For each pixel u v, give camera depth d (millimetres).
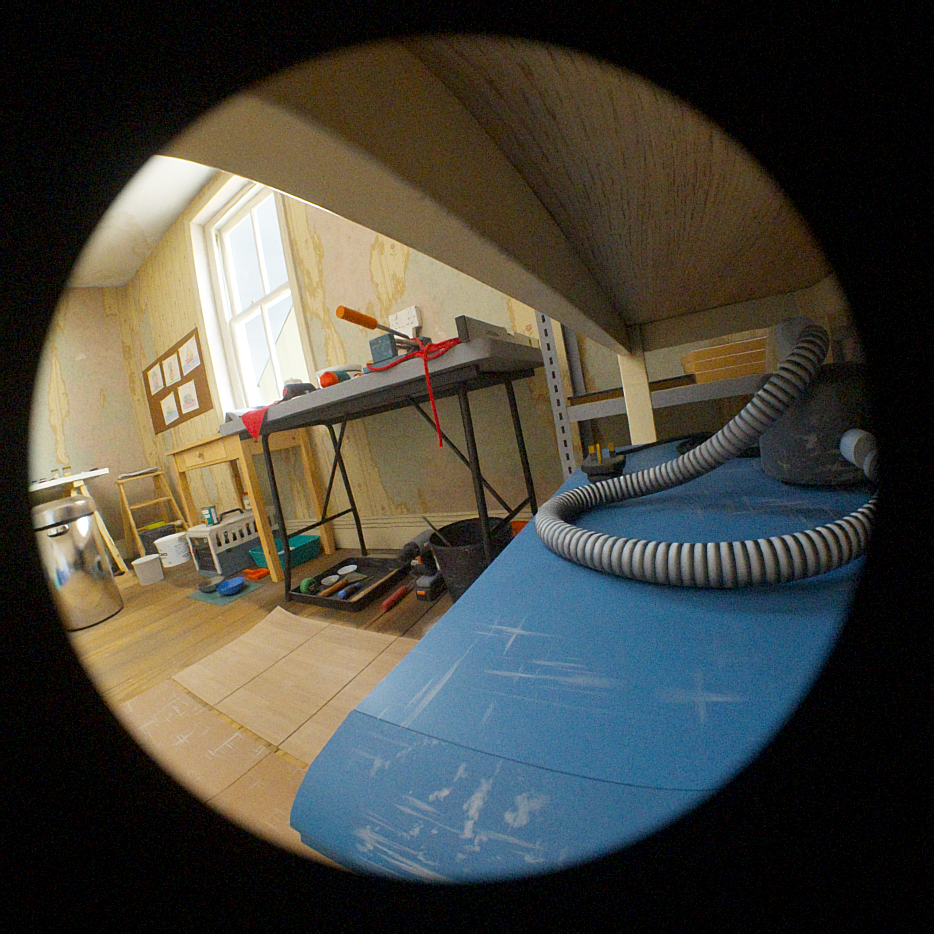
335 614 1319
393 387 1035
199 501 2973
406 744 125
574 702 128
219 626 1367
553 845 81
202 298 2420
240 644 1195
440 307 1542
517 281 148
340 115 55
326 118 52
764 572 154
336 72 54
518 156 139
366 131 60
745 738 91
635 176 164
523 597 213
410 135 74
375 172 65
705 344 1110
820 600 138
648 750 100
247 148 50
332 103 53
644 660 140
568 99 108
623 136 132
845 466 230
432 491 1749
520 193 145
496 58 87
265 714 825
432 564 1330
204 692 937
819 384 234
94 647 1264
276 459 2299
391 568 1645
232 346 2511
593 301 291
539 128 123
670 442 590
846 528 142
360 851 96
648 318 606
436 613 1193
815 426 242
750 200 195
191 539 2082
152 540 2554
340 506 2086
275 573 1761
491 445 1551
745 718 99
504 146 131
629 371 671
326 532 2058
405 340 1031
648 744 102
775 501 258
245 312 2389
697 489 332
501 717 129
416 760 118
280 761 672
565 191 172
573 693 133
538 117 117
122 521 2987
